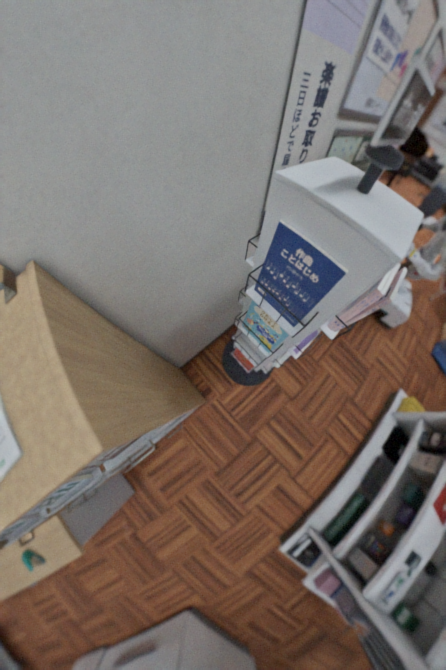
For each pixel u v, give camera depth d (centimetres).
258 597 77.7
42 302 20.7
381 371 155.1
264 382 150.9
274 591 79.8
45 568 38.1
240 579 85.4
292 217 27.0
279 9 11.6
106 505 81.1
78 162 19.2
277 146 42.1
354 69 27.3
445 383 148.5
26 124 11.0
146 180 29.6
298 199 23.8
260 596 78.1
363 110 45.4
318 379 152.3
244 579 85.4
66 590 64.7
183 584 81.9
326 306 34.1
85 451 14.3
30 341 18.4
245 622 66.6
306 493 115.4
